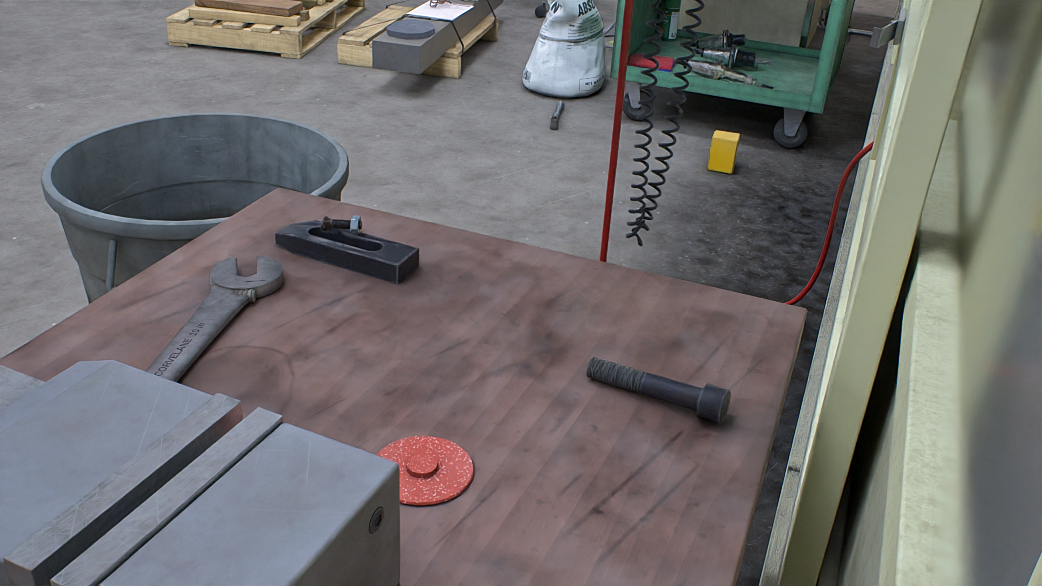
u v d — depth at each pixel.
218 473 0.519
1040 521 1.326
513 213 3.030
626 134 3.708
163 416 0.562
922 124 0.793
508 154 3.460
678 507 0.686
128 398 0.575
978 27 1.143
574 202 3.129
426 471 0.693
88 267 1.647
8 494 0.499
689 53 4.021
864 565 0.835
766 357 0.864
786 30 4.187
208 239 1.000
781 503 1.212
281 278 0.923
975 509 1.297
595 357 0.818
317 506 0.504
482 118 3.773
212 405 0.568
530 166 3.374
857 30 5.287
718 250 2.885
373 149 3.429
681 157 3.530
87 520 0.482
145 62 4.143
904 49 1.458
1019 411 1.551
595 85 4.057
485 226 2.938
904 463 0.603
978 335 1.752
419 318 0.888
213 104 3.738
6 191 2.961
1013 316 1.821
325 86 4.003
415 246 1.013
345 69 4.219
